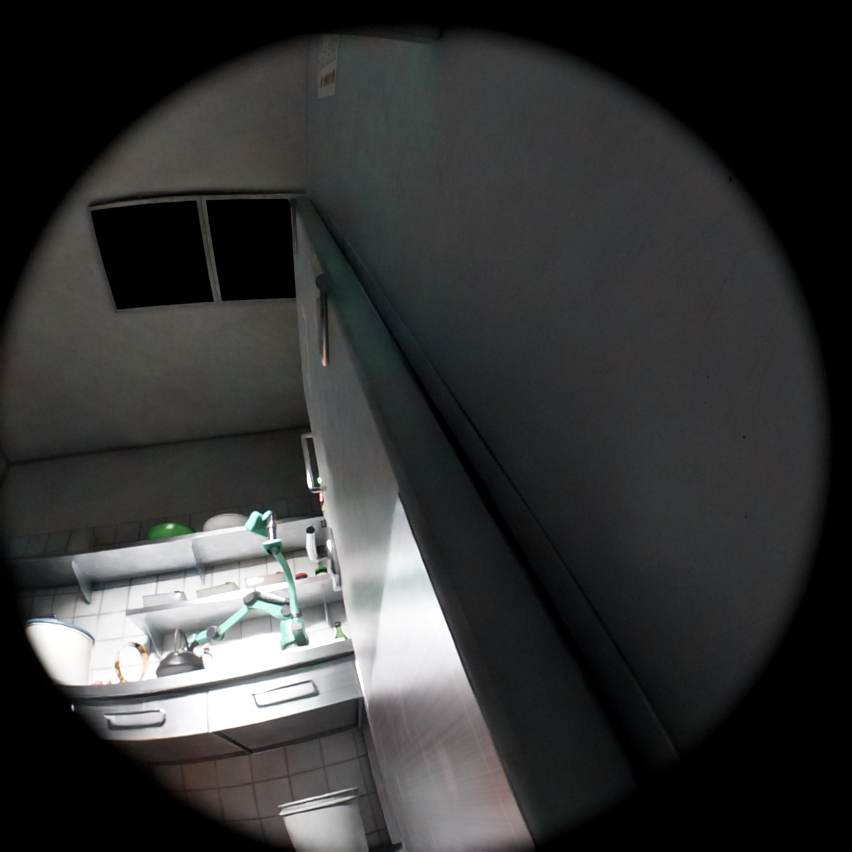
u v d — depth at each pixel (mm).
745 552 126
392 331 522
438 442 338
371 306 554
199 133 1556
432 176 340
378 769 1361
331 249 763
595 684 203
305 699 1048
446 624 229
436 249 356
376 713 687
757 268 108
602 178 164
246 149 1677
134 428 2504
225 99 1489
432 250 366
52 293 1766
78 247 1679
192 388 2458
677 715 156
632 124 140
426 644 278
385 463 338
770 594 116
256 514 1309
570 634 230
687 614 152
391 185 455
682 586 154
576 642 225
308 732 1296
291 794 1300
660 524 164
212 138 1592
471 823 227
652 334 156
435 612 246
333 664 1135
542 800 152
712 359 132
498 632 216
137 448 2595
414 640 312
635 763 170
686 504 150
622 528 186
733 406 126
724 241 118
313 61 983
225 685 1043
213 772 1308
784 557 111
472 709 203
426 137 339
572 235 191
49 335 1902
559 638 216
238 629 1780
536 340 234
